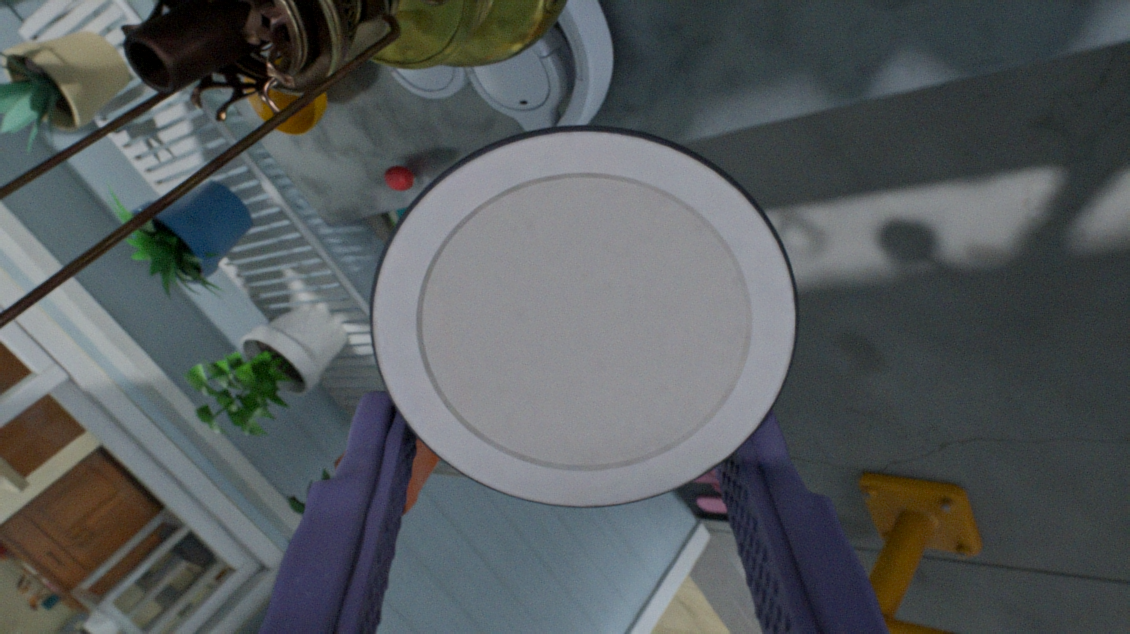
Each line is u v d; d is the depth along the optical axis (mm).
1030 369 1711
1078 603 2088
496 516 2190
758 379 175
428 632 2041
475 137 699
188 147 1419
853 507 2276
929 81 485
